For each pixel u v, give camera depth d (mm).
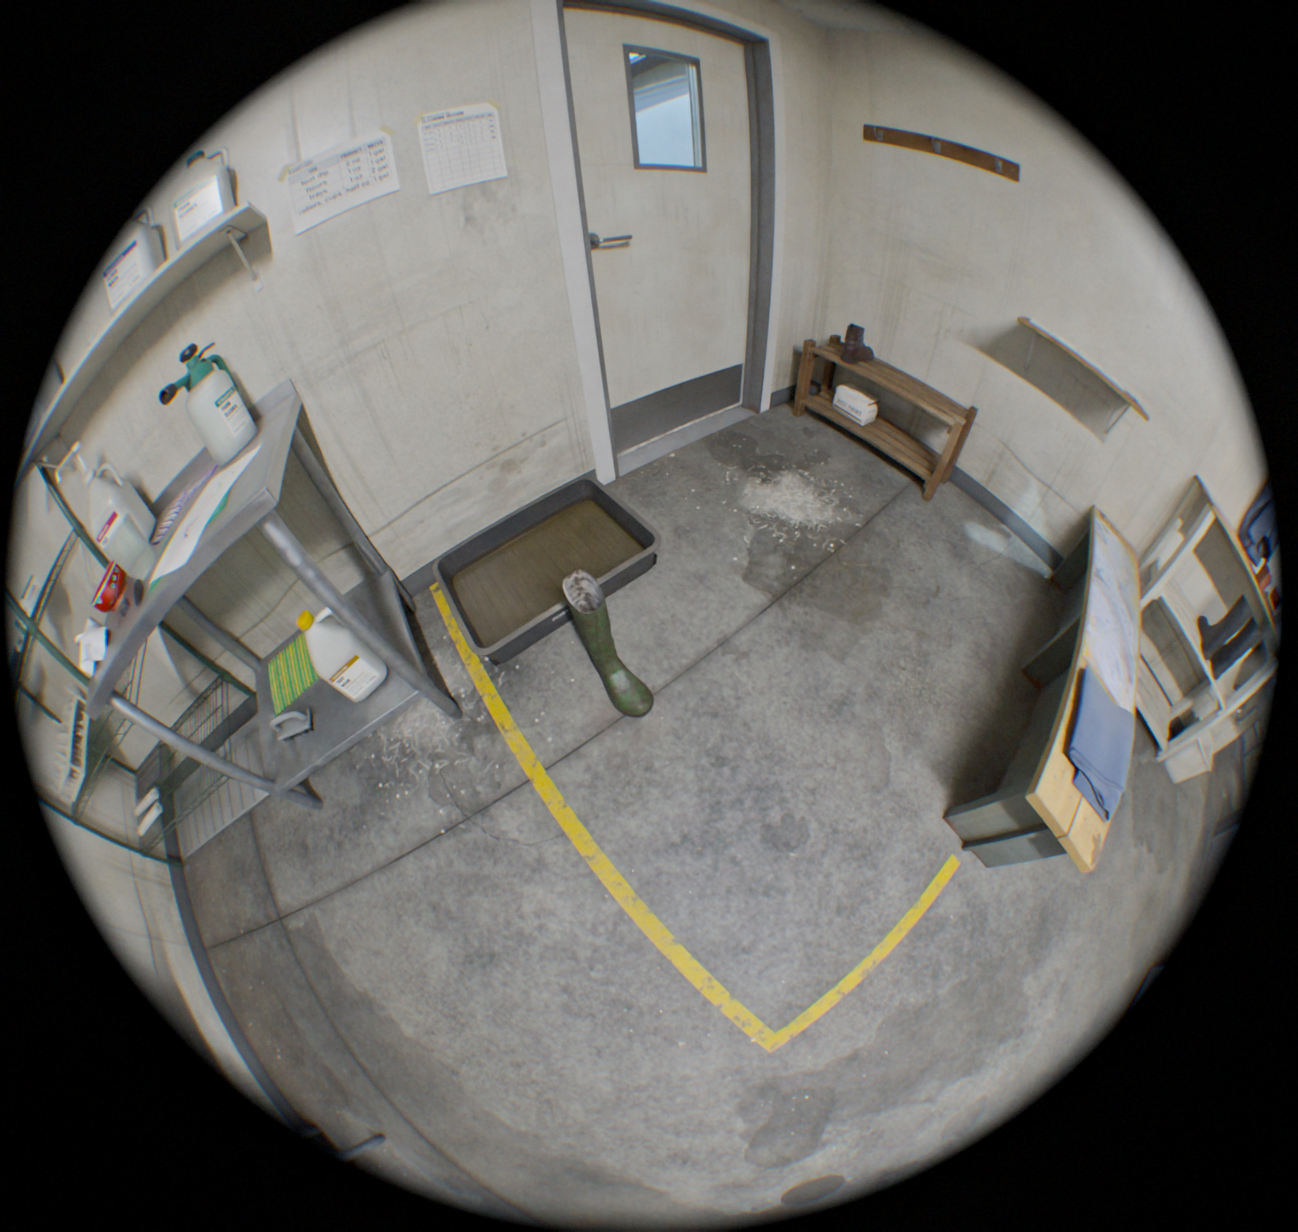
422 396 967
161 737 380
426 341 859
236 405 465
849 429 1717
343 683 825
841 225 1205
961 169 515
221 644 809
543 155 600
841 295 1514
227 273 319
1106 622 619
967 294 972
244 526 388
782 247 1253
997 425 1237
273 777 756
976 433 1362
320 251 476
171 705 740
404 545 1251
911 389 1386
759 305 1502
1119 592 665
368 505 1065
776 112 658
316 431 802
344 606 645
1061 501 1093
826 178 1013
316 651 748
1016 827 561
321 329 630
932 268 1022
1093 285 404
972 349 1130
